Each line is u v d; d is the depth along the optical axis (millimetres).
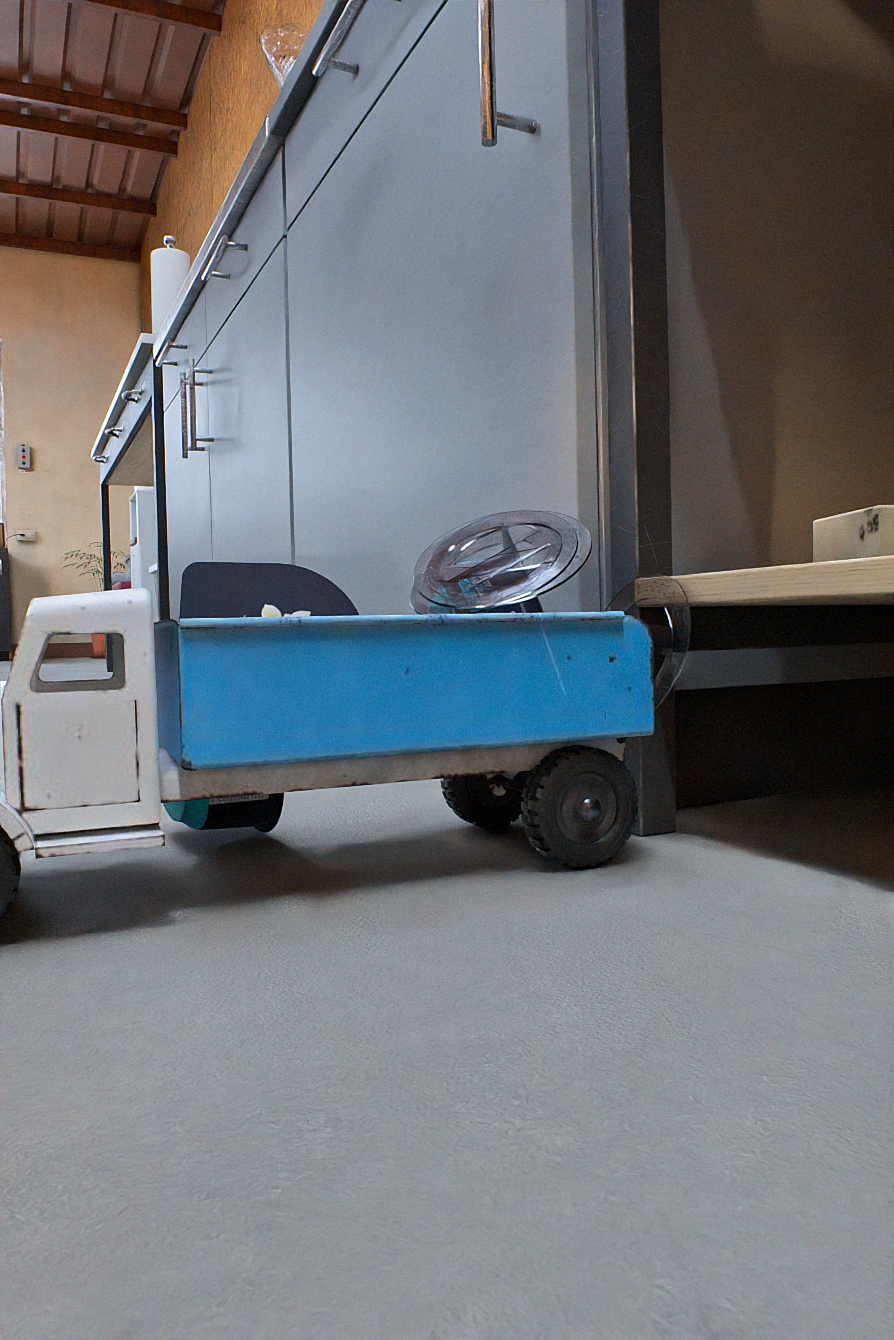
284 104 1164
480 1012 330
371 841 605
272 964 383
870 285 747
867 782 771
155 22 4134
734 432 687
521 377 694
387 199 918
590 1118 256
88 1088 278
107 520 3700
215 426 1701
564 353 640
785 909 438
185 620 425
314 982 362
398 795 772
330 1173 232
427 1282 191
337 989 354
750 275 691
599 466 640
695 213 667
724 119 678
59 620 419
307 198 1156
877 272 750
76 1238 207
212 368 1709
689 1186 222
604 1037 307
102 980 368
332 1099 270
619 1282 190
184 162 4995
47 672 3829
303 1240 206
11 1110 265
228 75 3999
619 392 599
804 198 714
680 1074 279
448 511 818
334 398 1086
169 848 597
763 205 695
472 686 484
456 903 463
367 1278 193
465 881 503
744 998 335
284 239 1260
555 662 503
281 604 519
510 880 503
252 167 1322
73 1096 273
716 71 674
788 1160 232
